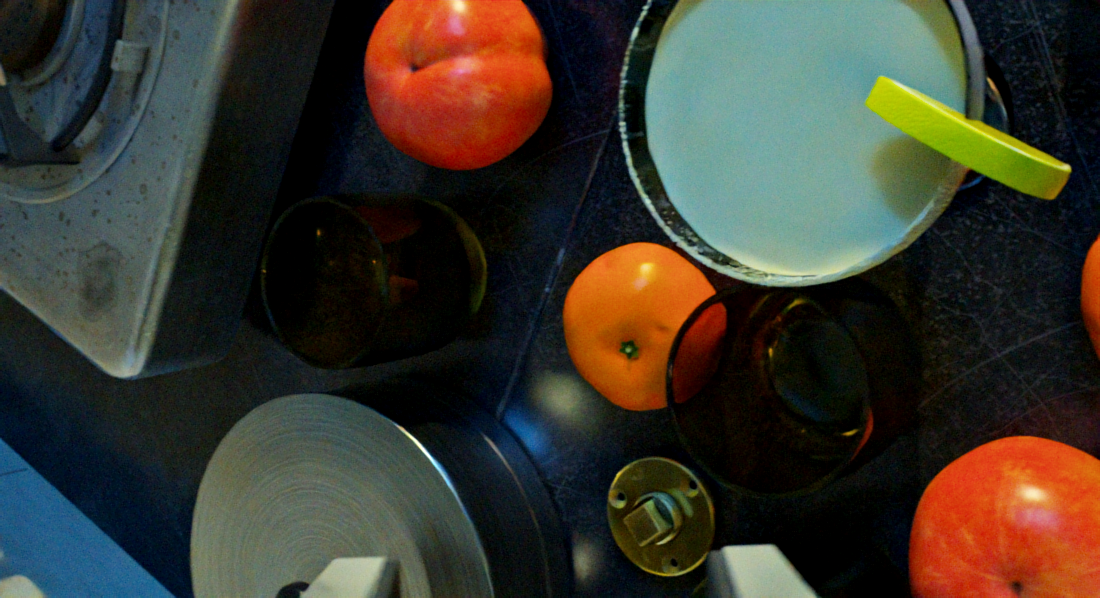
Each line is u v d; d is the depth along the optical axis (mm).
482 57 495
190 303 596
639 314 484
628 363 491
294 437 564
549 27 550
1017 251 449
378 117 521
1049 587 383
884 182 340
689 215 373
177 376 708
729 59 361
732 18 360
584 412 558
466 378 593
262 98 569
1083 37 431
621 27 530
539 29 519
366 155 615
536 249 564
